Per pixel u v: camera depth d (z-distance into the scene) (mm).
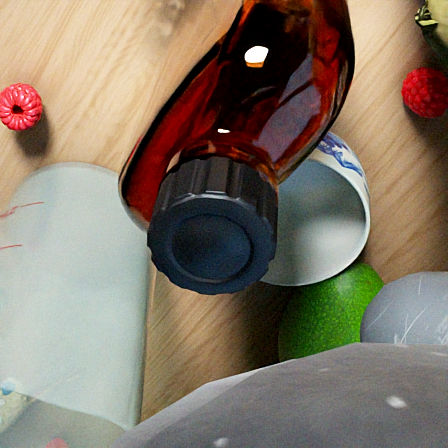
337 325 409
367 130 413
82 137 429
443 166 421
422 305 97
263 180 203
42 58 403
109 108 417
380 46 385
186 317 497
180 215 190
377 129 412
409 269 462
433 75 380
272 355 510
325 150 377
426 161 420
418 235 448
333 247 423
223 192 187
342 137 416
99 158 435
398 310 98
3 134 431
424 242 450
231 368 520
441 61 219
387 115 407
